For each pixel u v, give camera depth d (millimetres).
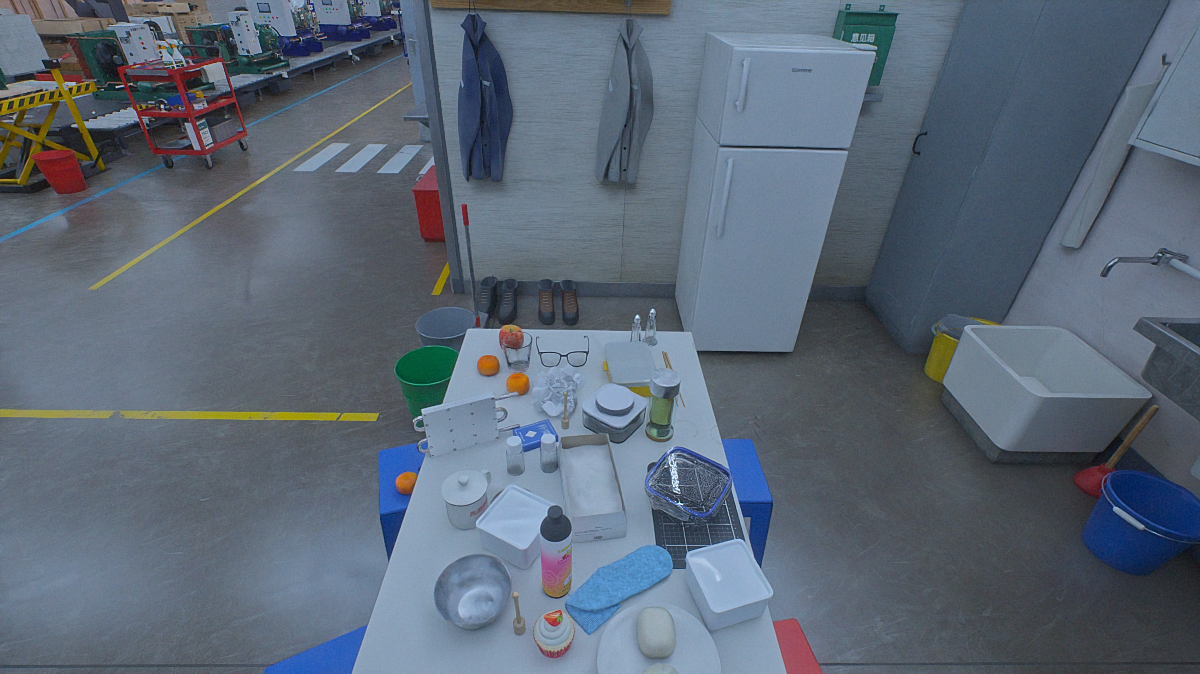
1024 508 2111
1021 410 2117
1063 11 2063
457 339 2470
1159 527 1734
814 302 3400
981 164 2388
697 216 2699
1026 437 2172
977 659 1636
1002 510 2100
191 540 1895
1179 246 2013
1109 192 2285
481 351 1603
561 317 3171
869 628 1704
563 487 1135
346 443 2296
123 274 3451
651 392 1248
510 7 2511
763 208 2423
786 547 1938
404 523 1104
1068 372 2410
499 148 2793
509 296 3125
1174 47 2040
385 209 4480
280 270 3553
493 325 3080
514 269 3282
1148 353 2118
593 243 3195
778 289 2655
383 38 12248
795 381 2732
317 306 3197
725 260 2563
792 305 2707
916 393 2680
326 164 5424
